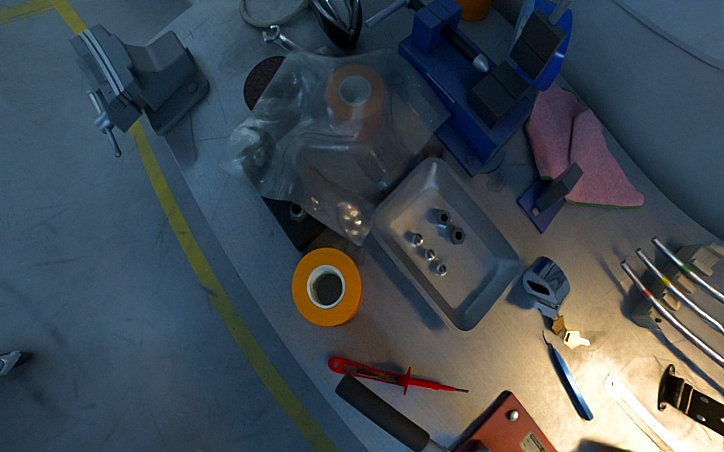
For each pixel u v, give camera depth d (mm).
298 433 1220
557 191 423
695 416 418
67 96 1596
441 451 340
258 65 525
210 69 562
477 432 415
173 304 1334
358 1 467
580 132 497
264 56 563
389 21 576
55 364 1275
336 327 464
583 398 418
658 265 470
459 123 487
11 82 1613
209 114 540
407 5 456
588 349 445
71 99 1592
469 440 413
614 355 441
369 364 452
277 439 1213
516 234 487
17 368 1277
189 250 1386
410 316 465
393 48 561
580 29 484
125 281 1356
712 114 420
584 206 495
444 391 441
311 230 463
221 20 590
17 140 1534
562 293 397
